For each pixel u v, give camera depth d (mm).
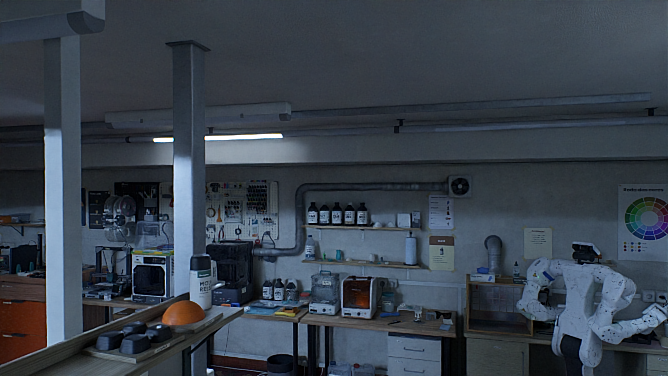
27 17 1082
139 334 1008
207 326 1187
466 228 3670
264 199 4090
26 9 1082
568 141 3011
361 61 1705
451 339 3716
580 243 2545
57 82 1130
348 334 3966
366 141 3401
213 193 4303
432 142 3262
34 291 4035
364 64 1747
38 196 4946
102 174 4697
